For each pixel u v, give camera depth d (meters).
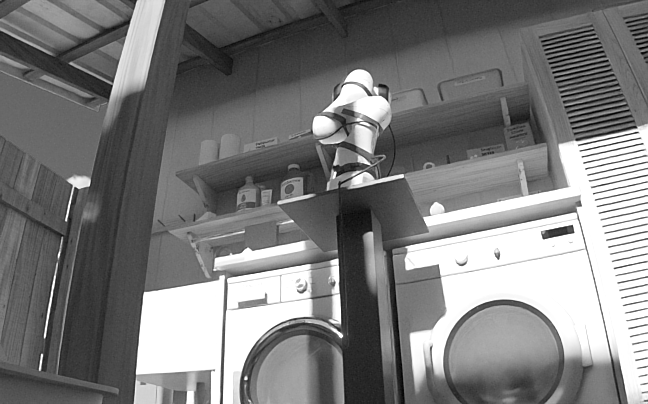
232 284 1.855
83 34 2.889
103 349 0.707
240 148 3.065
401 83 2.825
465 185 2.309
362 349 1.221
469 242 1.589
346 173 1.404
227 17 3.023
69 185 3.026
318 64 3.133
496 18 2.780
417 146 2.606
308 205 1.358
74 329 0.734
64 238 2.905
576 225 1.478
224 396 1.673
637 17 1.948
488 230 1.671
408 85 2.800
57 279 2.786
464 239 1.602
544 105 1.961
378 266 1.337
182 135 3.321
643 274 1.532
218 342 1.774
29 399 0.449
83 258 0.792
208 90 3.423
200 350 1.894
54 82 3.370
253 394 1.603
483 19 2.812
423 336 1.519
